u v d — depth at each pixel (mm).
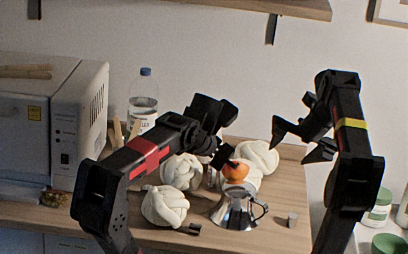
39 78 1675
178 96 1934
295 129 1427
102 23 1837
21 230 1676
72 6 1819
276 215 1726
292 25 1749
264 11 1545
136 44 1859
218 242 1613
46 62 1776
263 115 1924
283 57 1808
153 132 1219
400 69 1764
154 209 1596
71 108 1583
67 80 1678
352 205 1180
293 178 1889
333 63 1792
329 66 1799
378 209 1810
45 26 1868
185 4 1766
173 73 1894
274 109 1907
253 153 1835
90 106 1679
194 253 1612
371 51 1750
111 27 1840
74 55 1908
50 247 1693
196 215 1703
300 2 1558
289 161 1971
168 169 1752
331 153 1452
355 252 1721
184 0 1562
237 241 1621
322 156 1442
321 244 1282
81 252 1686
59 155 1668
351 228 1234
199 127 1276
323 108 1341
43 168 1698
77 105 1577
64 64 1769
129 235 1229
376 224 1838
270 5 1533
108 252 1257
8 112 1620
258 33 1780
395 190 1990
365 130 1184
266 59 1821
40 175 1739
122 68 1910
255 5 1540
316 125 1372
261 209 1745
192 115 1301
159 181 1829
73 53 1905
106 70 1780
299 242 1633
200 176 1764
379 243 1743
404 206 1832
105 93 1820
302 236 1655
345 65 1789
